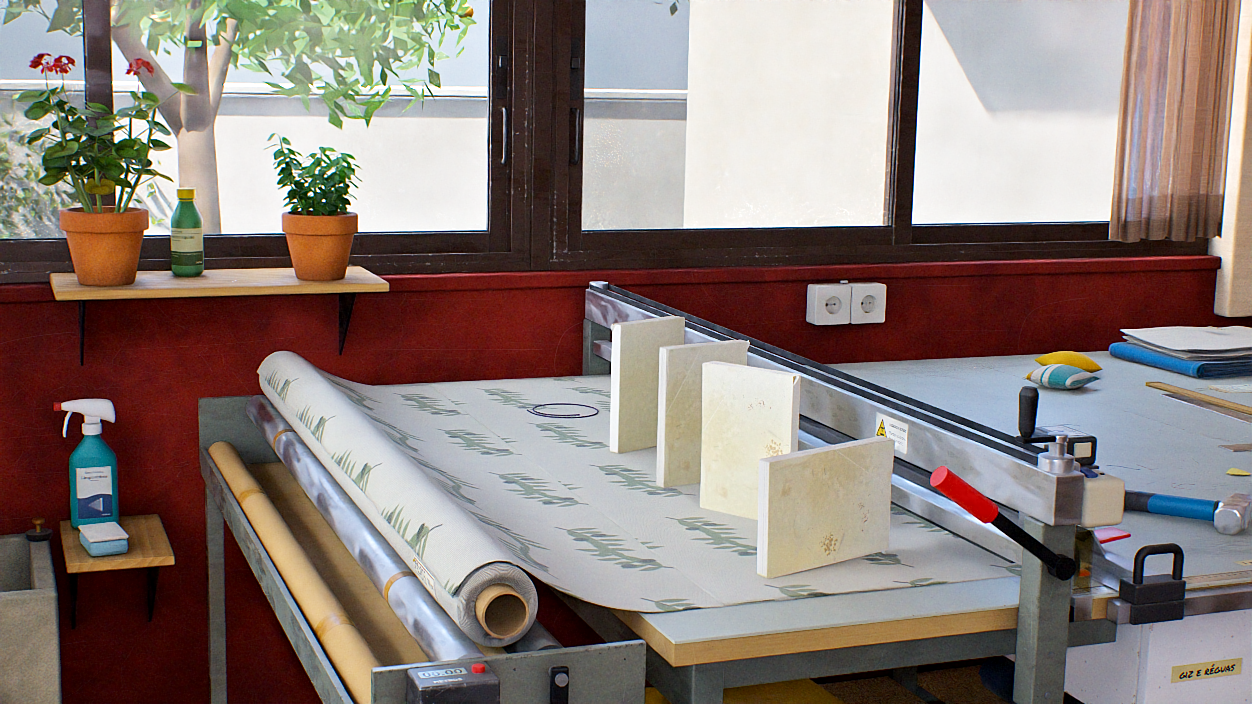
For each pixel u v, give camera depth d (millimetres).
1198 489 2594
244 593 3323
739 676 1976
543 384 3295
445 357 3387
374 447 2384
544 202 3438
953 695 3616
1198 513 2396
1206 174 3895
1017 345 3864
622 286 3496
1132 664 2151
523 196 3428
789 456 2081
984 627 2008
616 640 2199
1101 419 3098
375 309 3320
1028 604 1994
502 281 3390
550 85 3400
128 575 3237
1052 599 1982
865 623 1948
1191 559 2221
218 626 3217
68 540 3036
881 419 2314
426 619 1946
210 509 3174
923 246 3777
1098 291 3918
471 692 1751
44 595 2796
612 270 3493
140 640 3267
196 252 3111
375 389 3191
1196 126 3862
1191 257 3987
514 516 2315
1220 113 3880
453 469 2554
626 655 1875
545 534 2246
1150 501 2429
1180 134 3849
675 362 2489
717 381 2364
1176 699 2151
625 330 2698
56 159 2907
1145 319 3978
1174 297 3997
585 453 2725
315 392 2766
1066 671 2285
